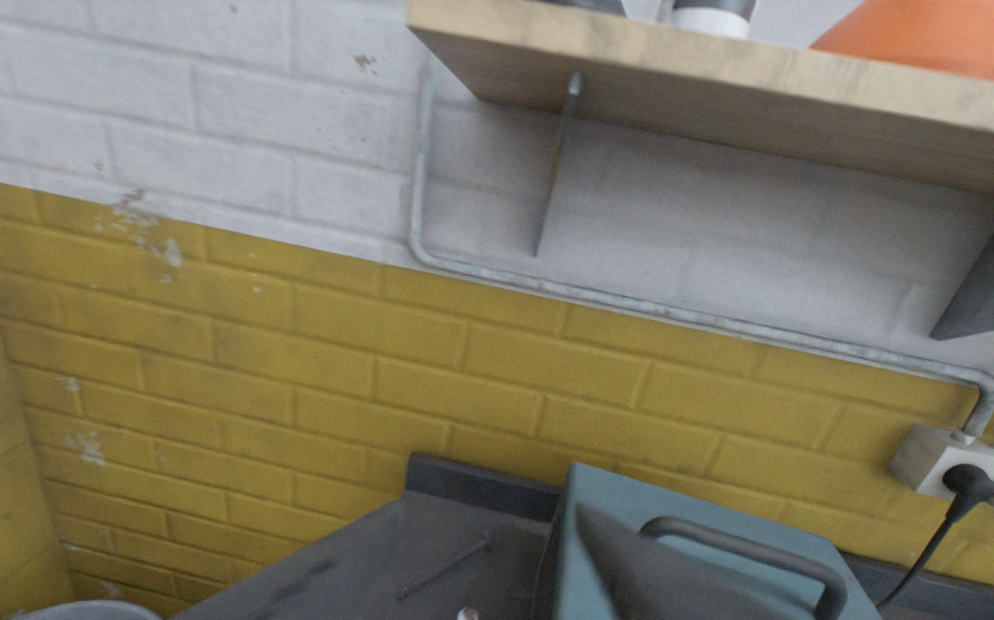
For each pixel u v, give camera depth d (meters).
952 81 0.201
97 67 0.484
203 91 0.478
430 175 0.480
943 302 0.459
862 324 0.478
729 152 0.434
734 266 0.473
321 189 0.501
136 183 0.528
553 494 0.581
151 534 0.765
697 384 0.529
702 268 0.478
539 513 0.596
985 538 0.555
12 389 0.678
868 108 0.209
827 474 0.551
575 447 0.585
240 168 0.505
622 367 0.534
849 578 0.360
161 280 0.573
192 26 0.456
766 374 0.513
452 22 0.218
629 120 0.389
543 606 0.350
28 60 0.491
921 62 0.239
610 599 0.106
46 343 0.638
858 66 0.204
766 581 0.341
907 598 0.568
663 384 0.535
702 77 0.213
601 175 0.457
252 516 0.715
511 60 0.249
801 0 0.384
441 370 0.568
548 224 0.483
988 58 0.232
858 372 0.498
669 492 0.422
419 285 0.529
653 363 0.526
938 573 0.583
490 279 0.489
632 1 0.400
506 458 0.606
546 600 0.341
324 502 0.682
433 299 0.533
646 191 0.457
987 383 0.459
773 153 0.420
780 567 0.305
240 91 0.473
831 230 0.448
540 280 0.484
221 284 0.564
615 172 0.454
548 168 0.461
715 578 0.090
